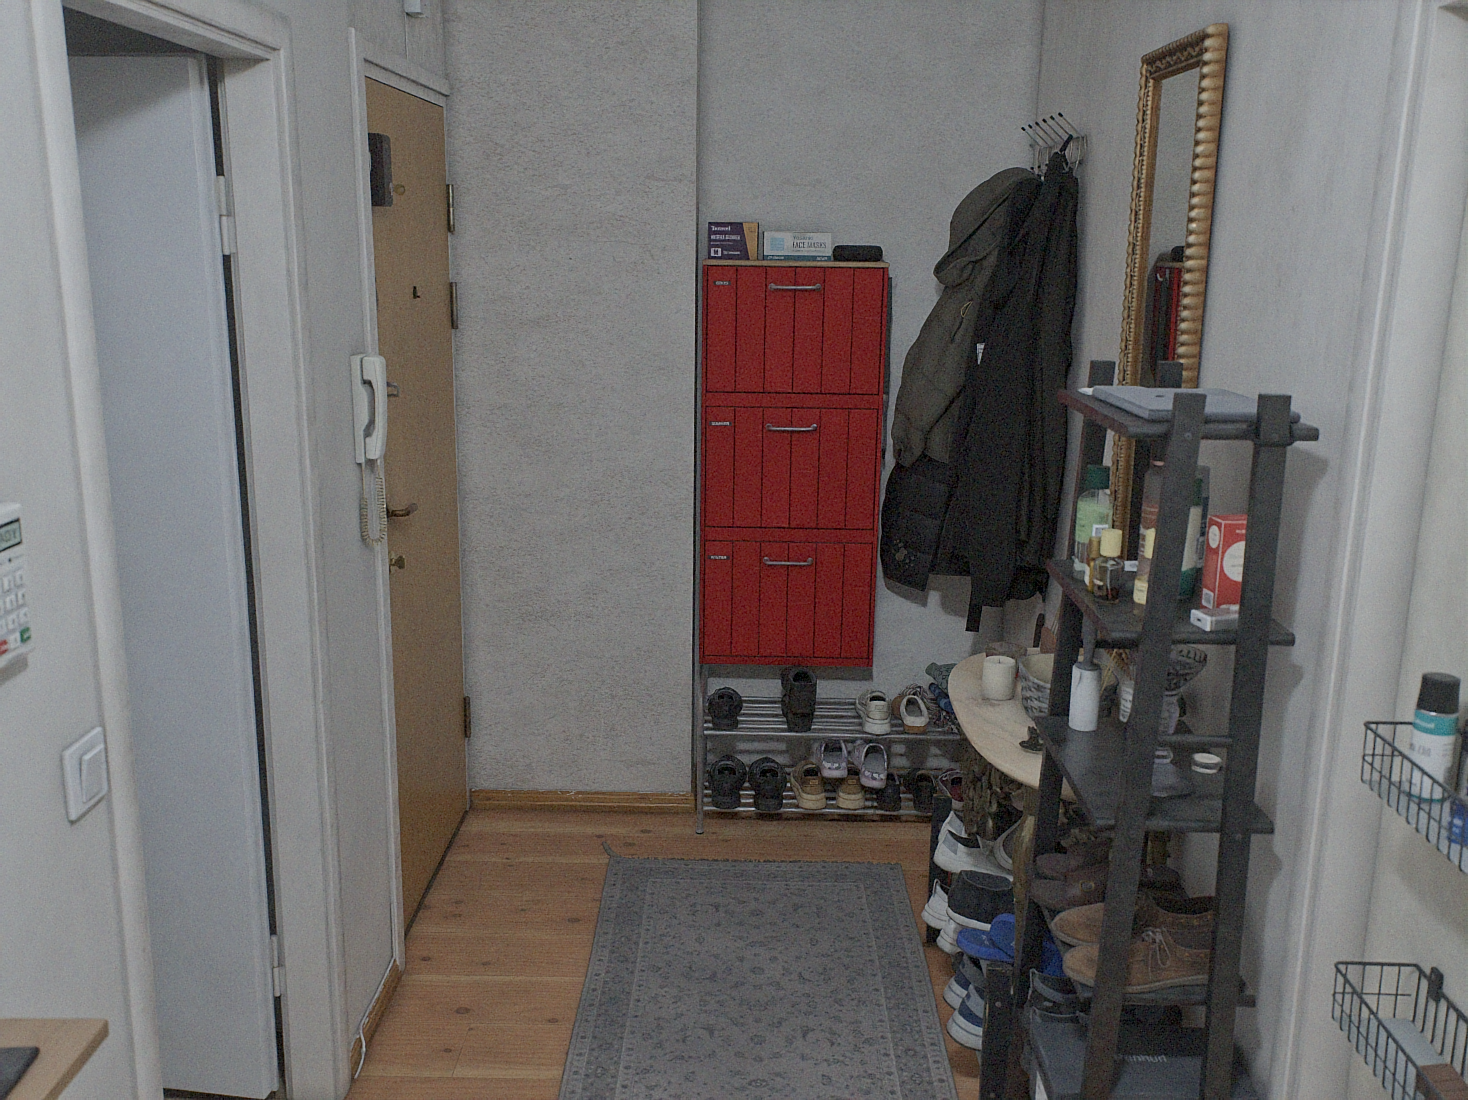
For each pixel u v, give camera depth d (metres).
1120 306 2.894
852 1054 2.872
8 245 1.464
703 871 3.671
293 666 2.485
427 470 3.457
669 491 3.845
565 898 3.525
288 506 2.416
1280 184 2.035
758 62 3.785
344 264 2.649
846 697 4.211
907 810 3.914
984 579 3.351
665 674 3.971
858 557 3.922
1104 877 2.182
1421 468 1.712
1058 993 2.327
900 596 4.133
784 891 3.570
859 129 3.822
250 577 2.706
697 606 4.150
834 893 3.565
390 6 3.051
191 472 2.375
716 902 3.505
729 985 3.124
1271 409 1.737
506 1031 2.944
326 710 2.539
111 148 2.266
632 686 3.981
